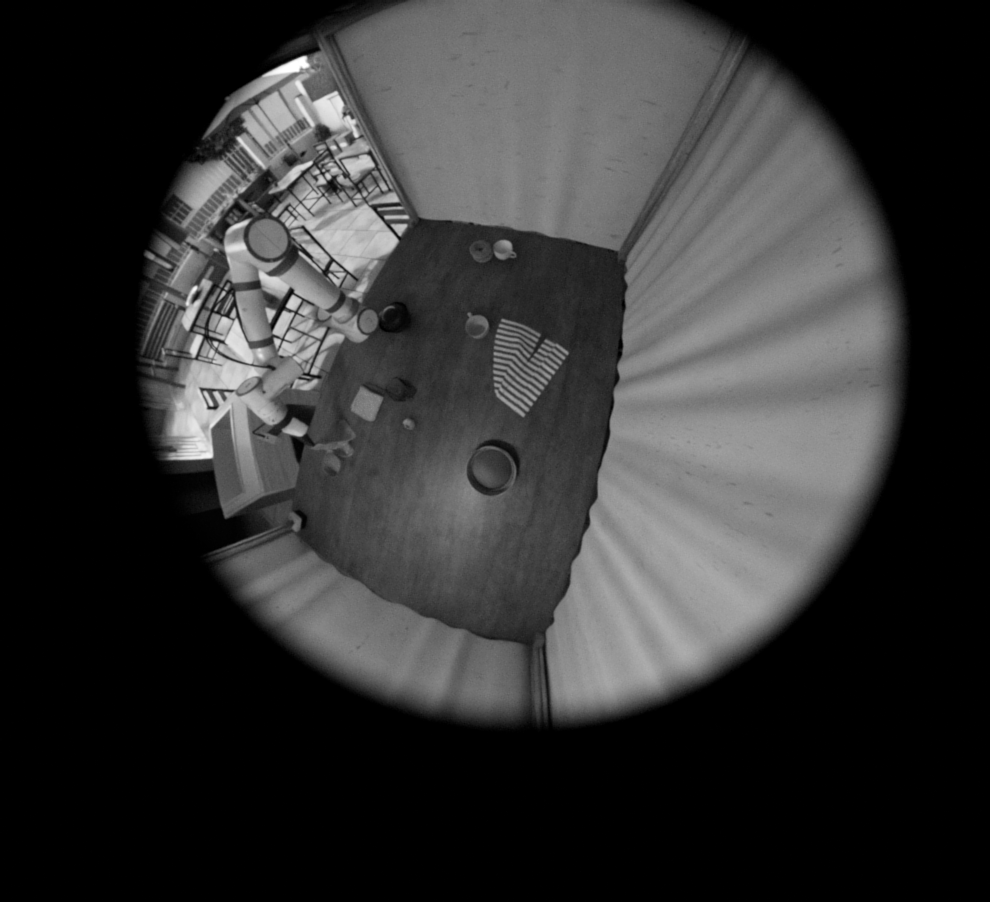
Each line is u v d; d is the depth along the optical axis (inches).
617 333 31.87
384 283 35.55
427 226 40.42
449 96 17.28
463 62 13.22
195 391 58.68
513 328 32.10
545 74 14.00
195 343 51.13
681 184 19.03
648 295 24.96
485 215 37.54
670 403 16.05
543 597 19.23
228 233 8.82
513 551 21.80
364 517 22.49
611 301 33.79
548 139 21.73
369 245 85.72
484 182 30.39
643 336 25.12
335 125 125.22
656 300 22.71
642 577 10.21
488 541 22.26
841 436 3.32
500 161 26.41
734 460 8.50
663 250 22.69
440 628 16.13
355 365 30.27
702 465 10.77
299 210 106.22
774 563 3.57
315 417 27.18
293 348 68.30
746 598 3.67
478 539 22.33
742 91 7.03
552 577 20.36
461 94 16.99
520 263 36.38
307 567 16.19
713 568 6.09
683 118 13.89
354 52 10.00
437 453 26.19
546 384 28.94
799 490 4.39
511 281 35.08
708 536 7.45
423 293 34.54
